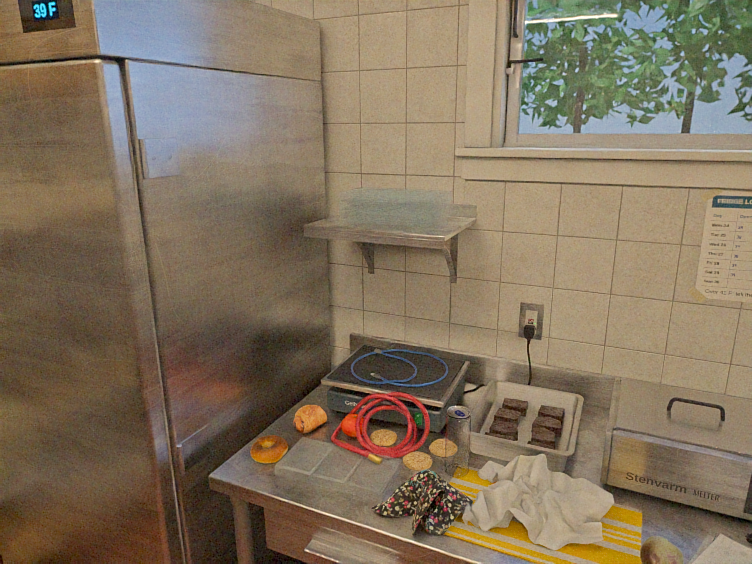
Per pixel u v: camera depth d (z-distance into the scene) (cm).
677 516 117.0
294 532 126.0
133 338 116.2
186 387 130.8
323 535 122.3
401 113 166.6
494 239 164.4
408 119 166.2
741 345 143.7
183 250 125.0
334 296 193.9
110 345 119.9
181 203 122.9
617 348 157.3
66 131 108.8
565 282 158.7
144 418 121.5
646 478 120.8
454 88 158.1
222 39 128.9
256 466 135.3
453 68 156.8
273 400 165.0
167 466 128.0
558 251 157.4
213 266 134.7
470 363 175.6
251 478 130.7
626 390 139.3
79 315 121.8
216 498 145.7
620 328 155.5
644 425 123.3
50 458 141.9
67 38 102.9
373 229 149.0
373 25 163.4
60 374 130.6
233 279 142.1
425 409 143.3
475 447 138.6
